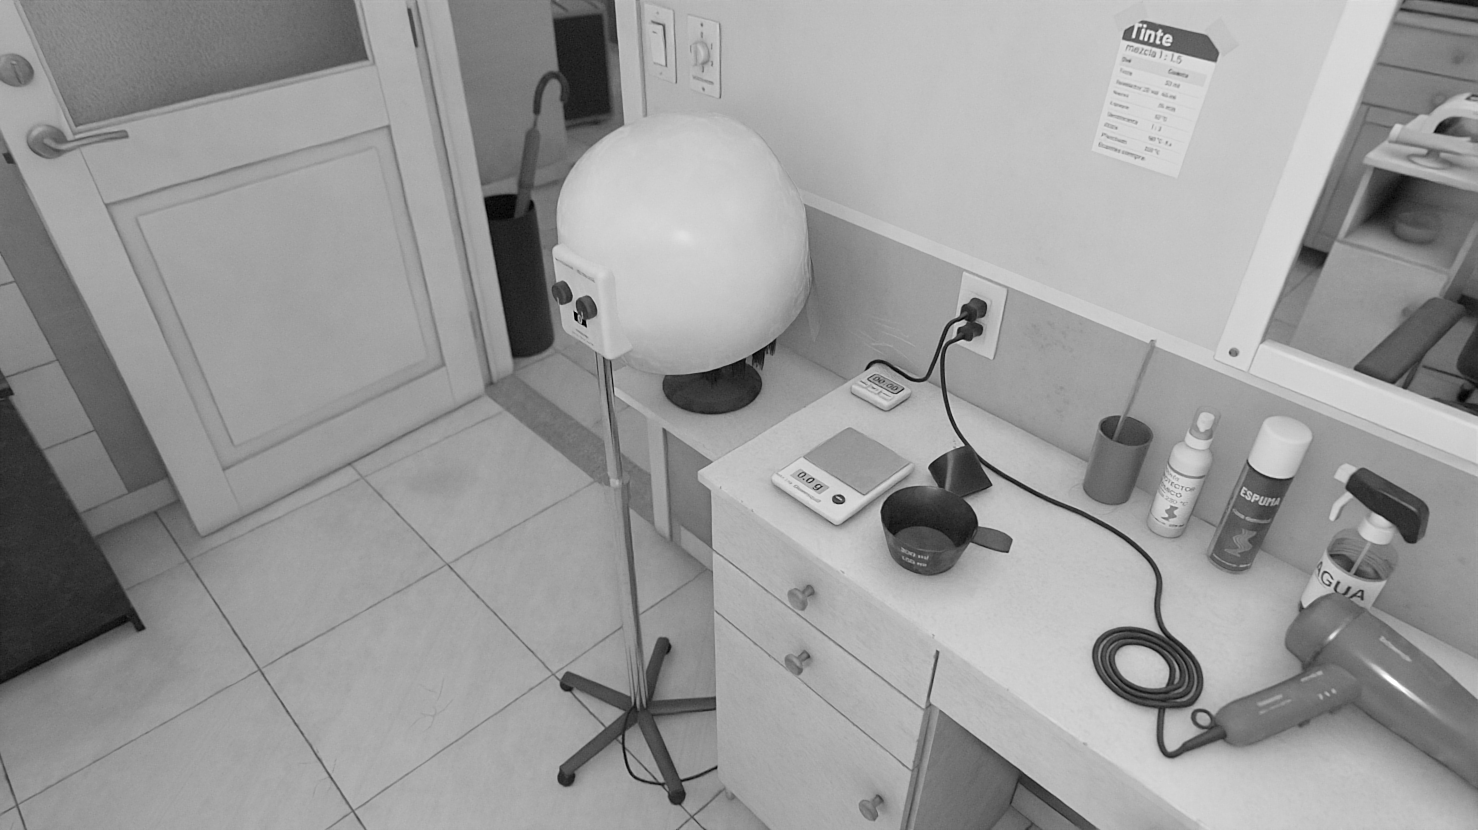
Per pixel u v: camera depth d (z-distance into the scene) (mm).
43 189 1735
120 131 1738
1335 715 925
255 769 1773
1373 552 990
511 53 3702
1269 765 879
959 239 1257
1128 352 1142
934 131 1213
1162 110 988
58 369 2065
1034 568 1087
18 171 1712
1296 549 1090
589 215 1186
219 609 2099
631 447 2580
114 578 1928
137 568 2199
